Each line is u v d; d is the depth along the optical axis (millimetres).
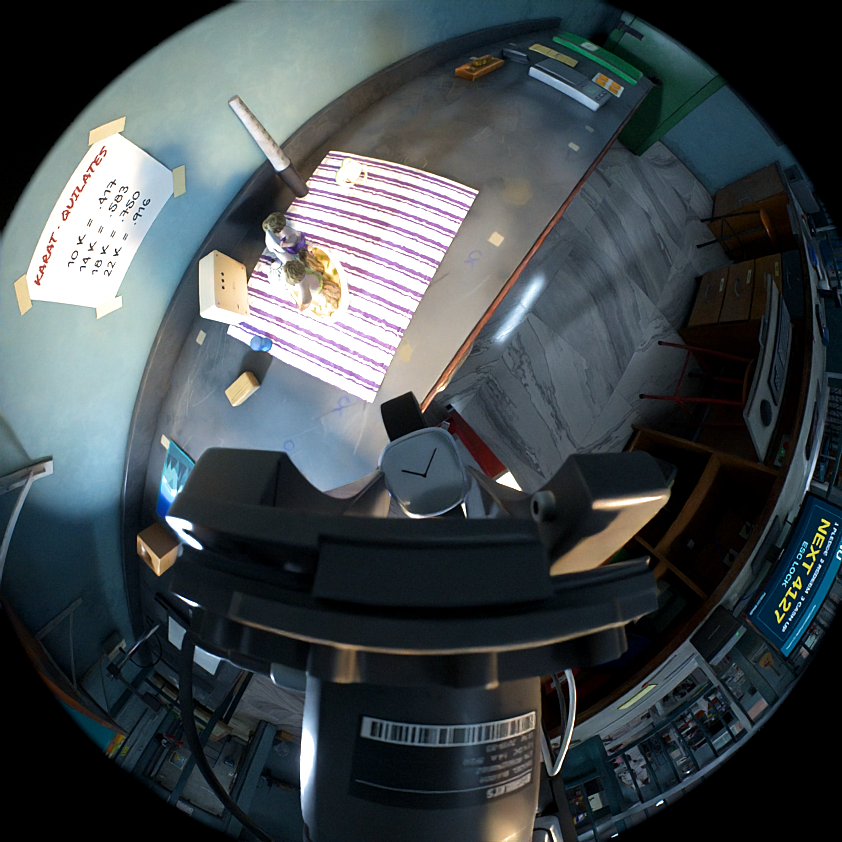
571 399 1308
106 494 335
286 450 432
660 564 719
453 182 359
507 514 76
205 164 205
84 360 202
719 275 900
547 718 673
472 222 375
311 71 176
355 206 367
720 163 614
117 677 207
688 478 1144
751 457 755
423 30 170
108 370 261
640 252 1167
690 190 1024
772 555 331
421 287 389
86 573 269
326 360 406
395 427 137
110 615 359
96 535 312
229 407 423
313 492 58
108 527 355
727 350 931
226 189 277
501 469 445
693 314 1091
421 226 373
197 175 209
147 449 425
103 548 340
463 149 349
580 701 810
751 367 600
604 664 735
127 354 291
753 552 369
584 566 58
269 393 418
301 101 228
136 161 105
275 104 201
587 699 790
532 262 1209
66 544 208
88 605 258
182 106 91
